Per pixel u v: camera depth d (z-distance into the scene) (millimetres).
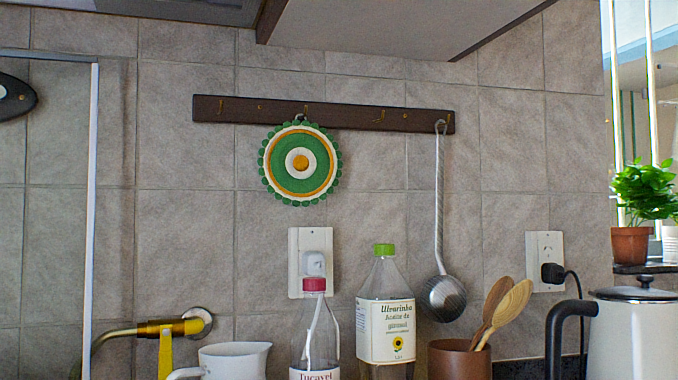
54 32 811
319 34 853
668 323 730
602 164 1097
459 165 1000
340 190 929
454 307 905
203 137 865
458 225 990
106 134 823
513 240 1022
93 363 794
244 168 881
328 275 882
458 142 1002
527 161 1044
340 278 916
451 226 985
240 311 862
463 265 987
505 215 1021
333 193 923
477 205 1004
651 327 730
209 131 869
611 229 1147
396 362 796
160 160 843
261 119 872
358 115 923
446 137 996
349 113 918
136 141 836
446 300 901
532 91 1062
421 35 861
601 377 763
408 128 949
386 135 960
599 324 779
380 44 901
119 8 806
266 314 874
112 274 811
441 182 947
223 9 813
